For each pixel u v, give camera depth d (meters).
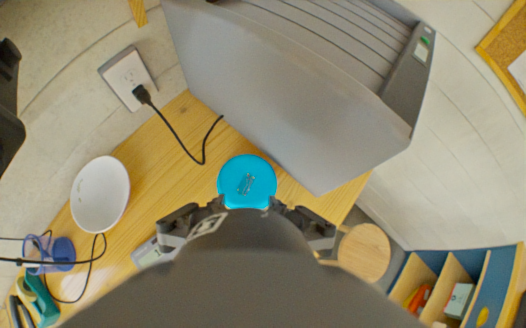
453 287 0.627
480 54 0.226
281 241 0.063
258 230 0.068
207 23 0.195
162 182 0.357
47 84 0.177
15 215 0.207
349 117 0.161
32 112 0.175
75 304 0.245
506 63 0.173
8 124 0.059
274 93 0.217
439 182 0.603
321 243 0.124
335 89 0.151
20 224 0.224
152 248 0.293
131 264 0.295
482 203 0.446
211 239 0.063
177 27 0.244
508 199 0.322
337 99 0.156
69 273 0.269
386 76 0.200
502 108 0.247
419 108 0.146
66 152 0.273
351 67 0.200
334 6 0.266
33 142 0.199
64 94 0.211
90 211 0.295
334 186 0.271
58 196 0.302
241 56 0.205
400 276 0.981
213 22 0.187
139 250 0.290
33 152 0.207
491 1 0.121
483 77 0.261
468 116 0.365
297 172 0.331
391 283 1.040
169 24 0.252
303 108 0.200
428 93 0.443
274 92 0.215
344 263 0.710
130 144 0.383
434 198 0.671
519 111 0.197
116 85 0.267
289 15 0.237
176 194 0.350
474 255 0.559
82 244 0.297
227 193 0.322
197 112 0.417
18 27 0.089
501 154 0.306
